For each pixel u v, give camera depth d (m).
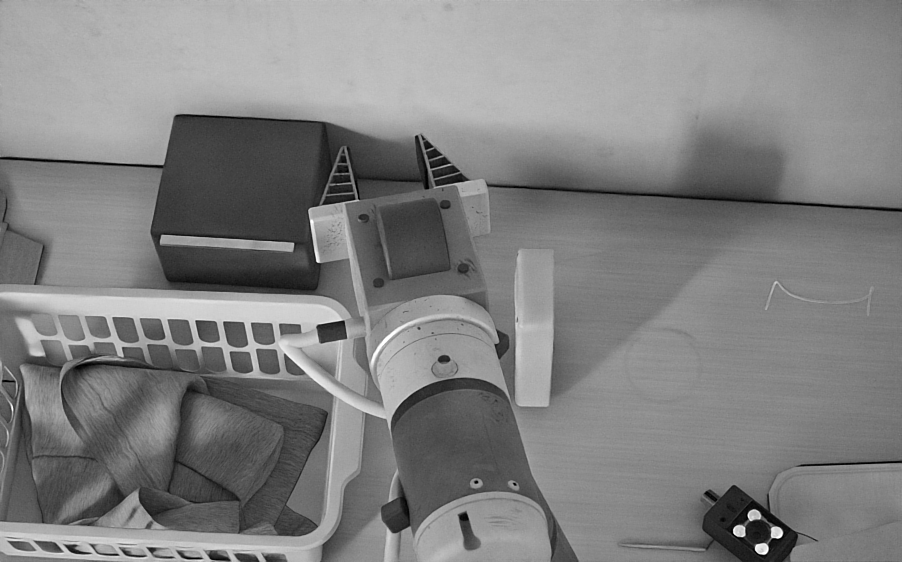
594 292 1.295
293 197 1.256
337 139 1.311
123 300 1.177
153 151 1.348
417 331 0.854
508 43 1.185
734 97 1.217
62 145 1.352
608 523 1.203
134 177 1.359
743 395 1.249
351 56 1.215
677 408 1.245
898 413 1.238
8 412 1.255
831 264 1.301
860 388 1.249
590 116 1.254
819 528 1.194
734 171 1.301
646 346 1.271
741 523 1.171
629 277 1.301
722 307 1.286
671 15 1.142
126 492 1.191
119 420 1.222
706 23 1.146
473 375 0.832
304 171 1.267
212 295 1.175
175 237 1.242
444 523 0.772
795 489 1.209
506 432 0.813
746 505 1.175
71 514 1.196
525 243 1.318
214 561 1.172
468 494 0.776
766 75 1.191
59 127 1.329
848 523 1.195
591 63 1.197
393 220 0.880
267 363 1.273
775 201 1.333
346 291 1.302
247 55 1.224
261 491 1.214
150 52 1.231
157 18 1.194
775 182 1.310
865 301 1.284
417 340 0.850
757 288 1.293
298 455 1.227
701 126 1.253
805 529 1.194
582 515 1.206
